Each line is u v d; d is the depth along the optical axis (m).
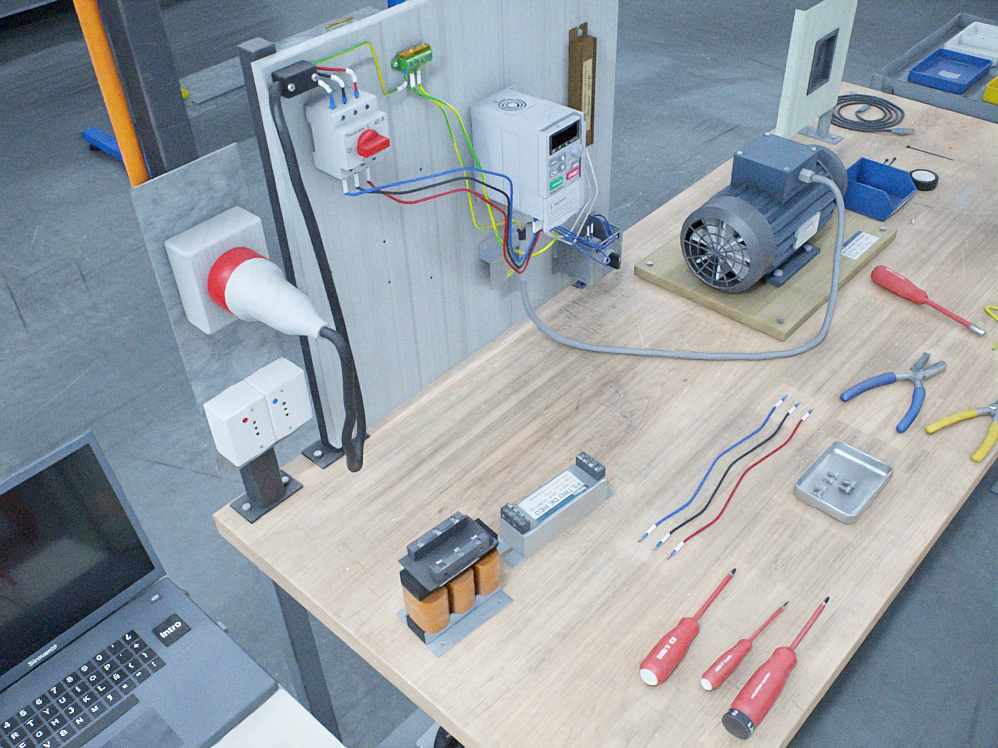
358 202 1.193
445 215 1.327
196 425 2.796
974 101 2.286
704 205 1.579
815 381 1.487
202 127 4.279
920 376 1.467
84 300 3.297
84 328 3.175
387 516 1.311
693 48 4.740
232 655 1.128
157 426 2.799
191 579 2.372
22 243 3.593
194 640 1.146
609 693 1.096
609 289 1.692
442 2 1.156
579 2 1.347
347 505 1.329
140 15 0.897
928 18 4.918
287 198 1.110
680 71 4.540
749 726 1.031
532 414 1.455
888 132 2.095
